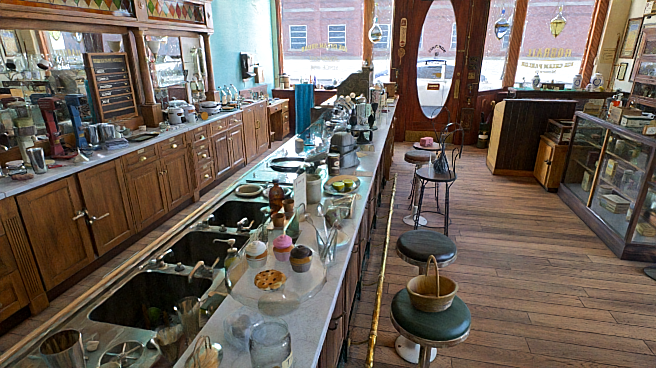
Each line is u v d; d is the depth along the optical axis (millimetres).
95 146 3270
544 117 5003
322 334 939
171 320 1729
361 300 2728
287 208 1384
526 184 5036
